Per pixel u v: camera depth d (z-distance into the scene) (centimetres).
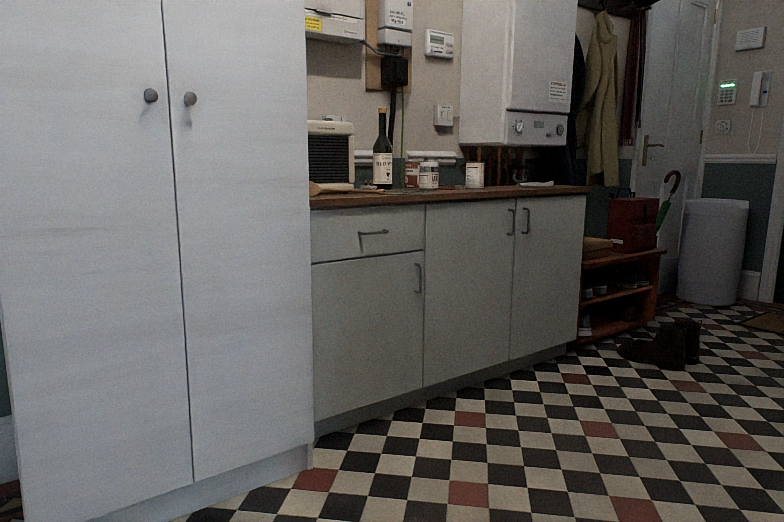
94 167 116.3
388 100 217.6
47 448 119.2
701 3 348.5
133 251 123.3
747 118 356.5
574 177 268.9
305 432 158.2
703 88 366.0
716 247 339.1
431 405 205.7
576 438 182.8
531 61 220.4
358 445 177.1
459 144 243.8
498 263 213.7
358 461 167.9
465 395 214.5
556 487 155.7
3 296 110.4
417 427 189.0
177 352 132.6
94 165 116.3
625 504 148.6
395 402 200.2
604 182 289.2
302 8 138.5
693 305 349.1
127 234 122.0
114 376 125.0
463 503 148.1
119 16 115.0
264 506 146.4
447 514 143.6
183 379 134.5
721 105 367.9
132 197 121.5
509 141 221.3
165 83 122.1
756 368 245.8
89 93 113.8
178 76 123.5
